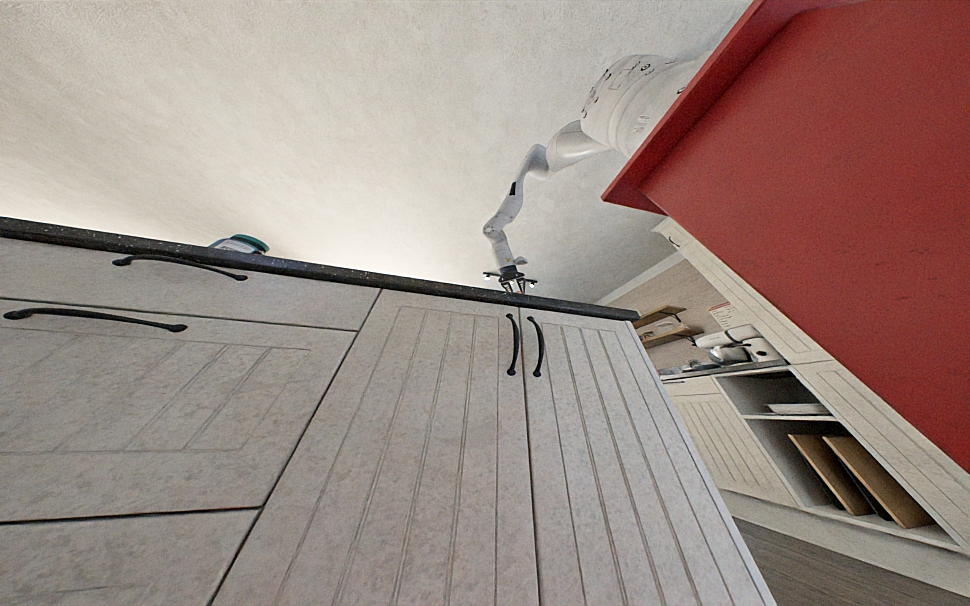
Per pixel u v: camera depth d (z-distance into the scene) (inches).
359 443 10.50
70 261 12.66
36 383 9.16
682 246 62.80
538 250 88.79
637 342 20.36
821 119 3.46
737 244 4.21
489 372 14.63
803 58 3.81
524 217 73.90
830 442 34.65
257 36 38.94
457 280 110.49
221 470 8.85
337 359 12.77
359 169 60.23
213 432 9.51
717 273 52.94
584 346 18.41
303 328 13.46
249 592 7.25
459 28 37.66
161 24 37.94
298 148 55.66
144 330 11.34
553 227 77.62
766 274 3.73
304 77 43.66
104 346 10.51
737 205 4.34
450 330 16.09
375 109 48.09
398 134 52.37
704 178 5.08
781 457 39.49
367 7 35.88
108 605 6.55
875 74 3.04
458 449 11.33
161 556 7.28
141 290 12.58
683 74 6.90
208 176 62.98
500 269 28.87
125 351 10.58
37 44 40.36
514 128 50.77
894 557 28.75
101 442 8.56
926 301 2.42
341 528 8.63
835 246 3.09
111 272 12.82
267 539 8.03
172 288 13.09
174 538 7.56
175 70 43.13
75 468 8.01
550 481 11.41
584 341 18.80
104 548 7.12
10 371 9.20
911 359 2.44
